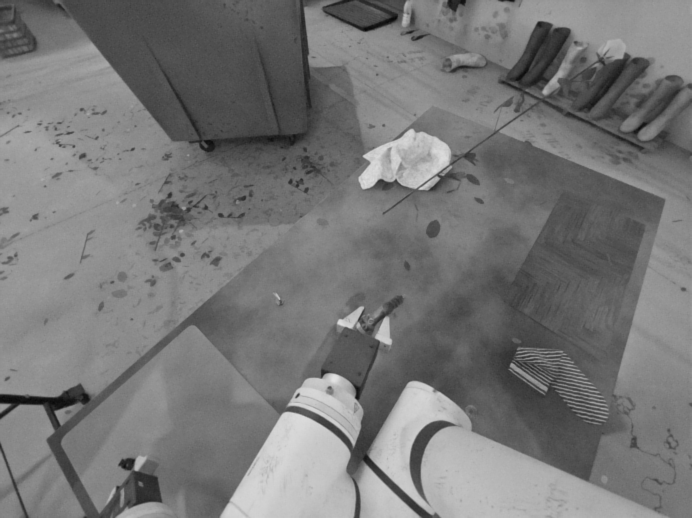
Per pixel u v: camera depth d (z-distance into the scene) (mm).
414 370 584
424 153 912
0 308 1310
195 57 1318
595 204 830
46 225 1574
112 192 1711
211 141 1857
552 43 2072
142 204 1658
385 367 587
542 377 574
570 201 836
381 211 818
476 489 213
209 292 1352
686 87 1696
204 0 1138
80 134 2022
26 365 1174
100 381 1140
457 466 241
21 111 2181
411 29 2998
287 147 1939
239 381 571
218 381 571
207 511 465
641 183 1745
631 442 1027
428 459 275
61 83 2407
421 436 306
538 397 557
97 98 2279
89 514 465
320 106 2211
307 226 789
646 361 1178
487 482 210
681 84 1719
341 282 694
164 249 1486
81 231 1551
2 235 1537
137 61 1308
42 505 936
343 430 314
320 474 278
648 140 1869
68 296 1342
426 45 2790
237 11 1181
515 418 537
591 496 165
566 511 162
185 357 596
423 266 718
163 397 556
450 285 689
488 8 2404
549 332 626
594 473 979
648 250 743
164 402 551
